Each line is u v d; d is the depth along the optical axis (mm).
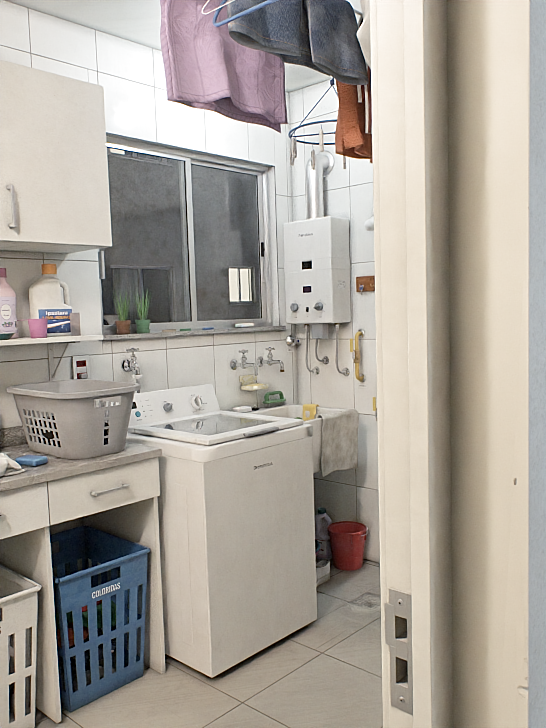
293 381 3880
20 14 2618
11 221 2292
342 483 3750
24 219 2325
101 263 2962
